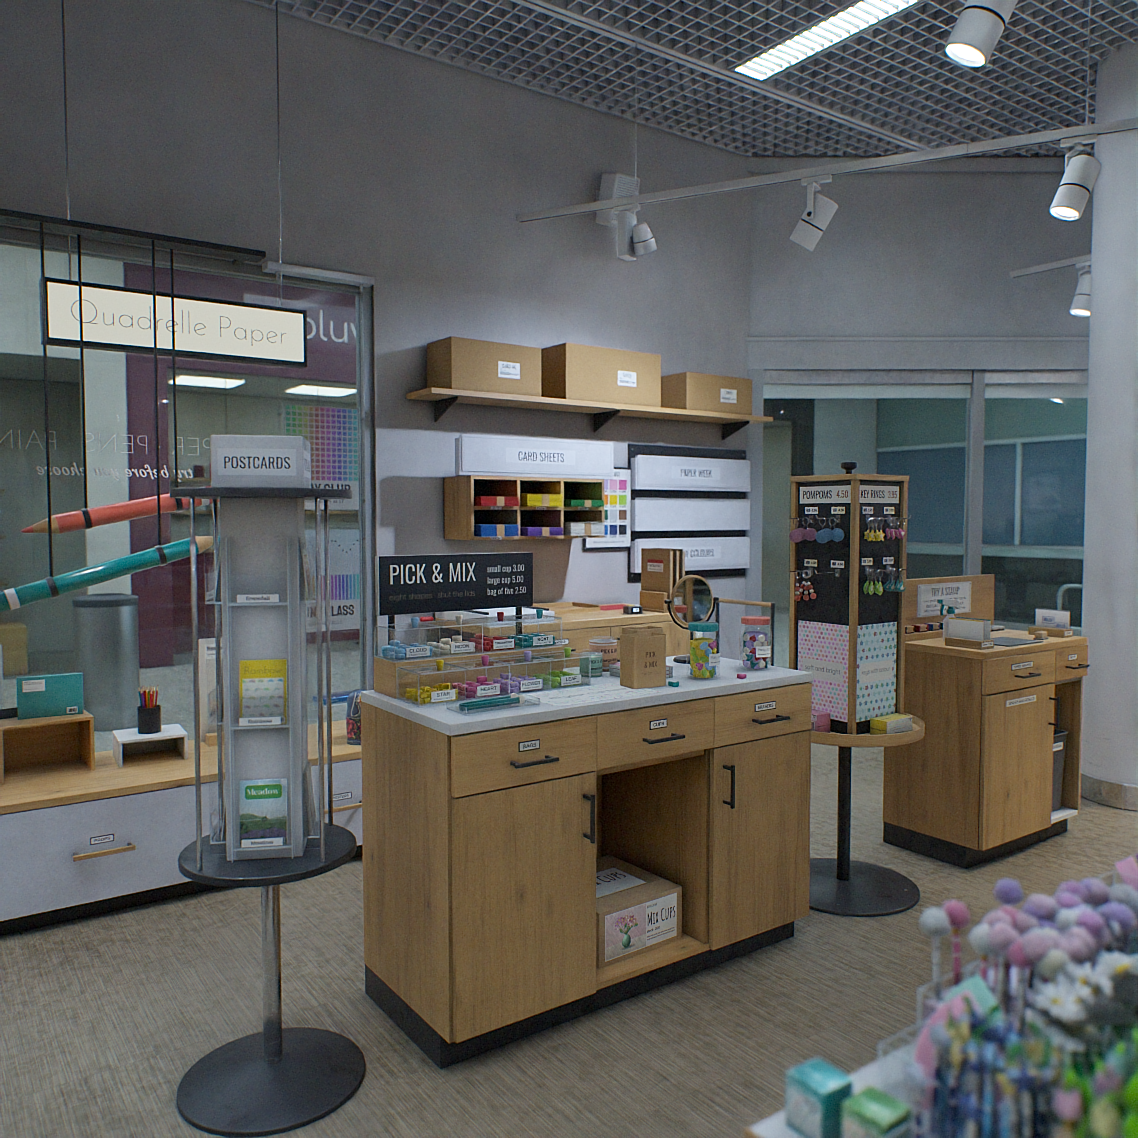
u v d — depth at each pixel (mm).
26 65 3522
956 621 3785
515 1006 2410
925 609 4106
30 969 2896
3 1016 2623
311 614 4192
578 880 2510
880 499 3369
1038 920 1220
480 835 2329
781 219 5721
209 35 3890
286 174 4095
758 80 4707
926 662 3831
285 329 4019
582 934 2525
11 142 3504
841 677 3357
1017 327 5753
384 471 4414
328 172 4202
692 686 2782
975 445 5797
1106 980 1032
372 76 4302
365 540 4400
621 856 3139
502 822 2365
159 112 3792
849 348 5748
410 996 2496
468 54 4482
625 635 2800
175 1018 2612
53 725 3575
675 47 4368
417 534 4526
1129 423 4406
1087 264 5299
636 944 2751
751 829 2885
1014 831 3786
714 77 4734
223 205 3949
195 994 2743
